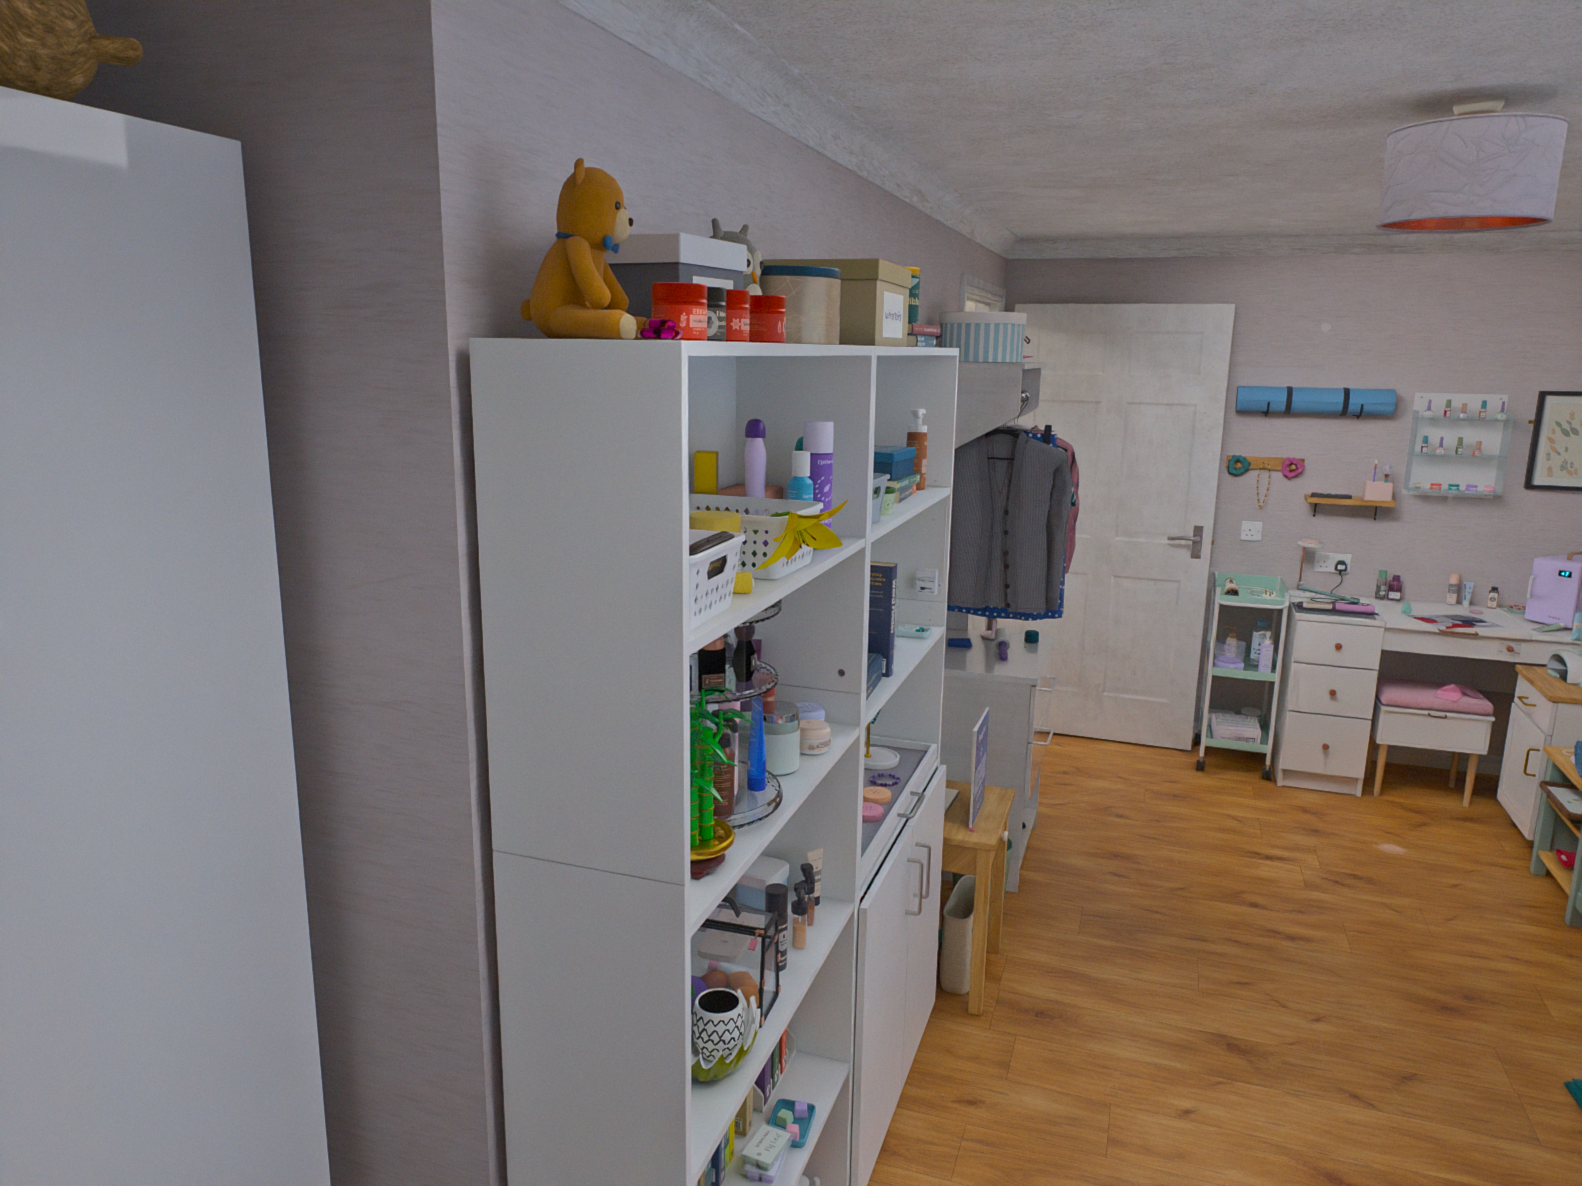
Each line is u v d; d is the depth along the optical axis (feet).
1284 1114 8.717
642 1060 4.438
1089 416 16.181
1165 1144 8.365
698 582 4.178
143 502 3.715
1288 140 8.498
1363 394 15.083
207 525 3.972
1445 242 14.689
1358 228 14.249
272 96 4.071
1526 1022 9.978
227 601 4.086
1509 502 15.103
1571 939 11.419
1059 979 10.541
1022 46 5.991
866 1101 7.394
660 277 4.466
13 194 3.220
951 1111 8.690
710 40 5.698
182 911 4.011
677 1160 4.480
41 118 3.279
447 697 4.356
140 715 3.774
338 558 4.397
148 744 3.814
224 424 4.006
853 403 6.245
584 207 3.999
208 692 4.039
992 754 11.984
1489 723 14.371
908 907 8.242
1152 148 8.907
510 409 4.041
